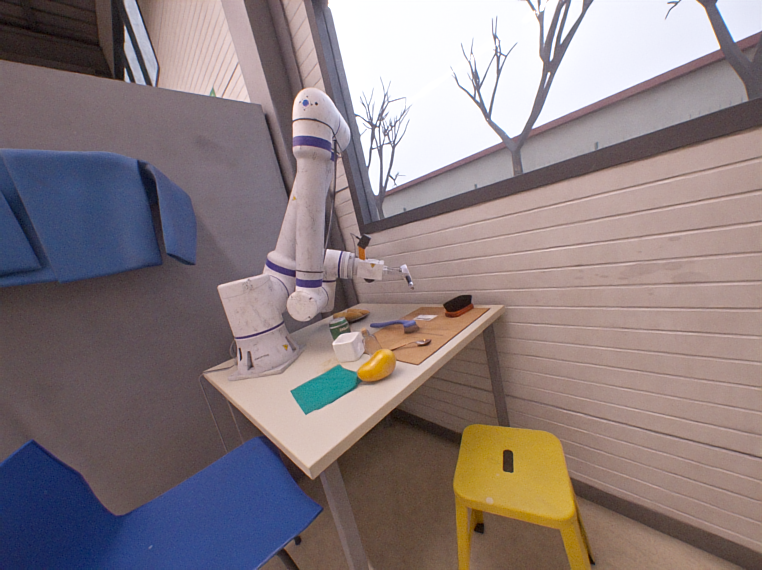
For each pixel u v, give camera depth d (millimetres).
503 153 10046
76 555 605
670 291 675
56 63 4107
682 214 625
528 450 691
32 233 760
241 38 1278
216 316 1135
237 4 1223
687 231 629
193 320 1081
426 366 657
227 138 1183
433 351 717
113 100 942
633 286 722
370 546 991
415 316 1048
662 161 623
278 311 896
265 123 1297
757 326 598
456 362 1210
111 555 659
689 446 737
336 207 1479
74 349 865
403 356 730
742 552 723
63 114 864
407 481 1212
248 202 1234
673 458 768
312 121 744
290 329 1353
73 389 862
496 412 1032
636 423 805
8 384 779
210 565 607
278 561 1016
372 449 1447
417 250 1184
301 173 791
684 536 802
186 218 970
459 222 1008
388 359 631
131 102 974
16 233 724
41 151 764
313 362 849
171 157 1047
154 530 729
